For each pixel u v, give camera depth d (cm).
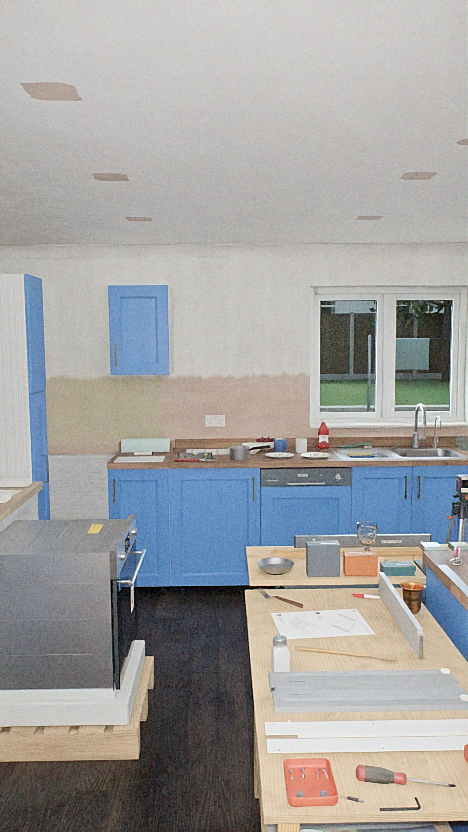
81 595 281.2
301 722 165.9
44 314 502.6
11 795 262.1
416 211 374.6
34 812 252.5
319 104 204.4
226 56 169.5
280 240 477.8
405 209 368.7
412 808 136.0
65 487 514.2
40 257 497.3
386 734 161.5
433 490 459.0
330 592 254.6
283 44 162.9
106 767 279.0
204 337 506.2
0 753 282.8
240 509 458.4
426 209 369.2
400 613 220.8
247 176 292.5
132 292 462.9
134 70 177.8
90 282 500.6
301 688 182.3
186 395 510.7
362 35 158.5
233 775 273.2
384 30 156.0
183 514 458.1
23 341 385.8
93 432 512.6
